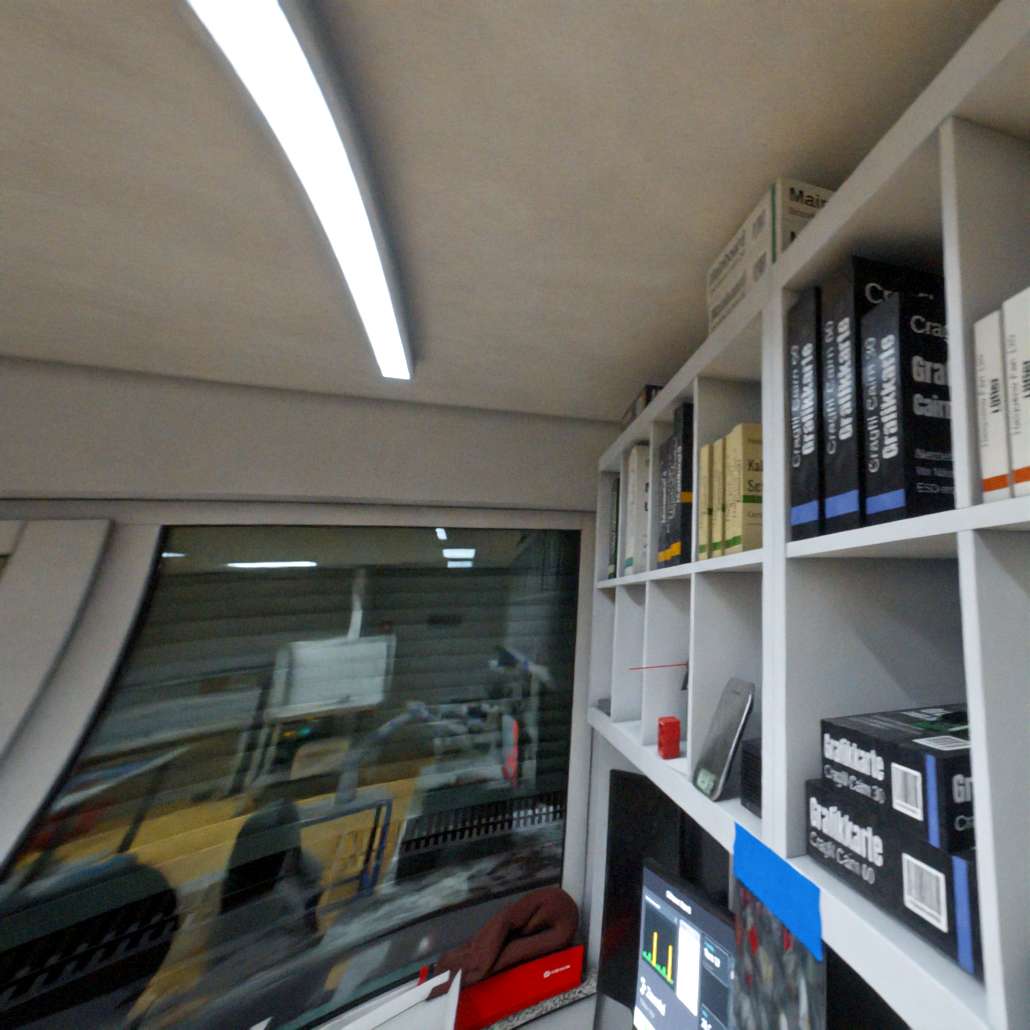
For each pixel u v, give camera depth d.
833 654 0.855
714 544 1.141
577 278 1.373
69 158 1.120
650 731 1.442
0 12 0.916
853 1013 1.198
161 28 0.877
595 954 2.171
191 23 0.794
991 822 0.498
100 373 1.919
